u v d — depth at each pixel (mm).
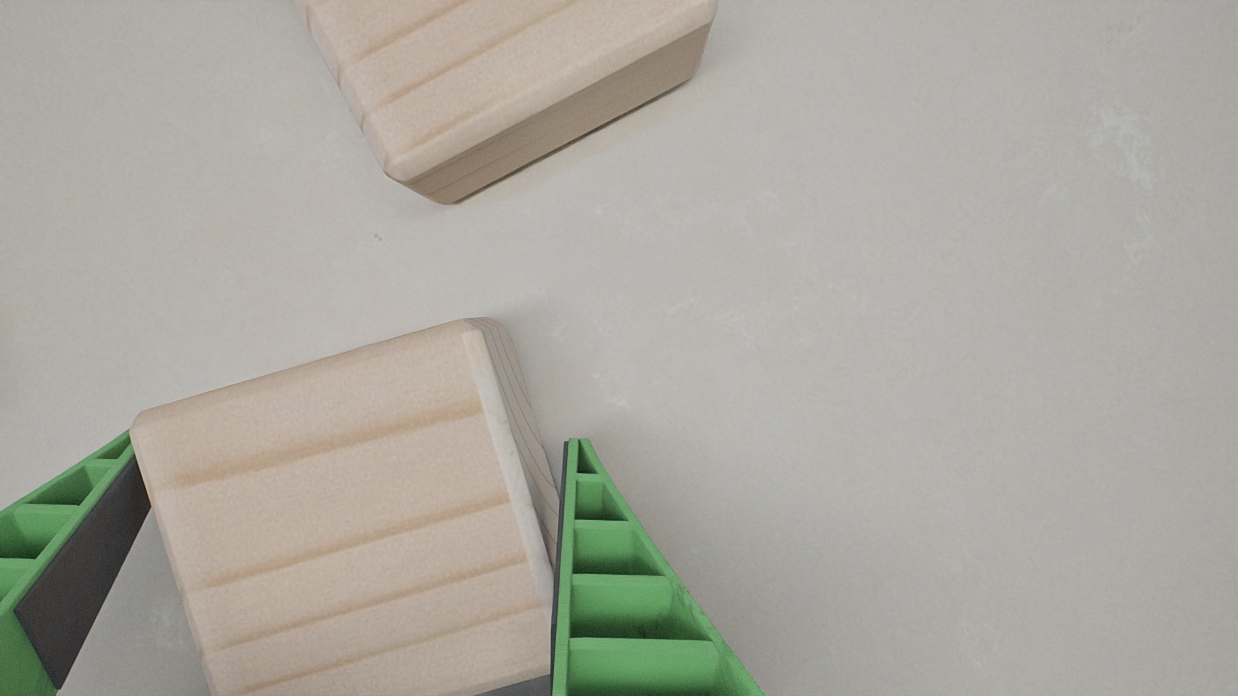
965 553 213
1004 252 210
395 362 164
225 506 166
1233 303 210
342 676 167
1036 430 212
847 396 212
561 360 212
